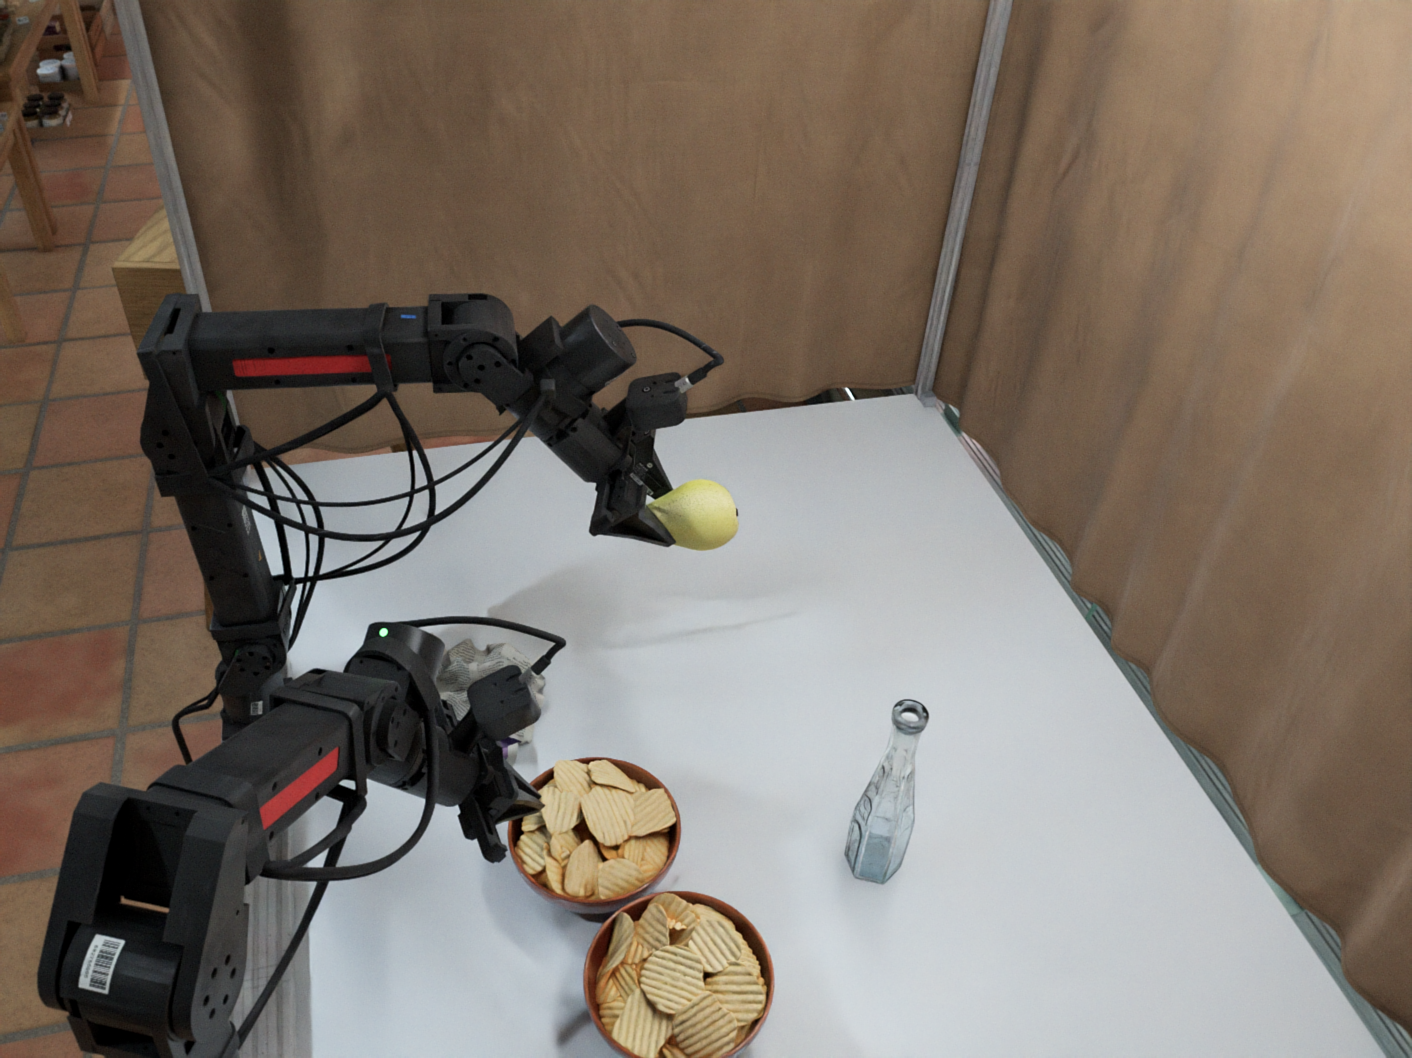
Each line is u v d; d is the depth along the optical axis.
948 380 1.707
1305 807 1.066
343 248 1.372
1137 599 1.298
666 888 1.088
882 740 1.237
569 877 1.019
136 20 1.130
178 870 0.573
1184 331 1.178
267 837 0.660
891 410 1.707
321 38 1.216
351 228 1.362
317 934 1.031
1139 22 1.158
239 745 0.687
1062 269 1.358
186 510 0.987
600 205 1.440
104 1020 0.570
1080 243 1.317
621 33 1.311
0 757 2.179
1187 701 1.233
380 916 1.049
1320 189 0.973
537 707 0.914
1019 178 1.430
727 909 1.012
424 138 1.329
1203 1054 0.988
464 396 1.563
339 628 1.317
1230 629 1.155
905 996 1.018
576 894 1.021
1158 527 1.247
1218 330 1.126
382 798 1.146
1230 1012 1.019
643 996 0.942
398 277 1.430
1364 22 0.898
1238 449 1.128
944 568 1.450
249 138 1.280
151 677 2.353
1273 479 1.060
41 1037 1.781
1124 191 1.238
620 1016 0.932
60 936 0.571
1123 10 1.182
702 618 1.361
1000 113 1.459
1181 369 1.199
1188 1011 1.018
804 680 1.296
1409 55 0.865
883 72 1.434
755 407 3.199
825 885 1.099
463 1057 0.955
